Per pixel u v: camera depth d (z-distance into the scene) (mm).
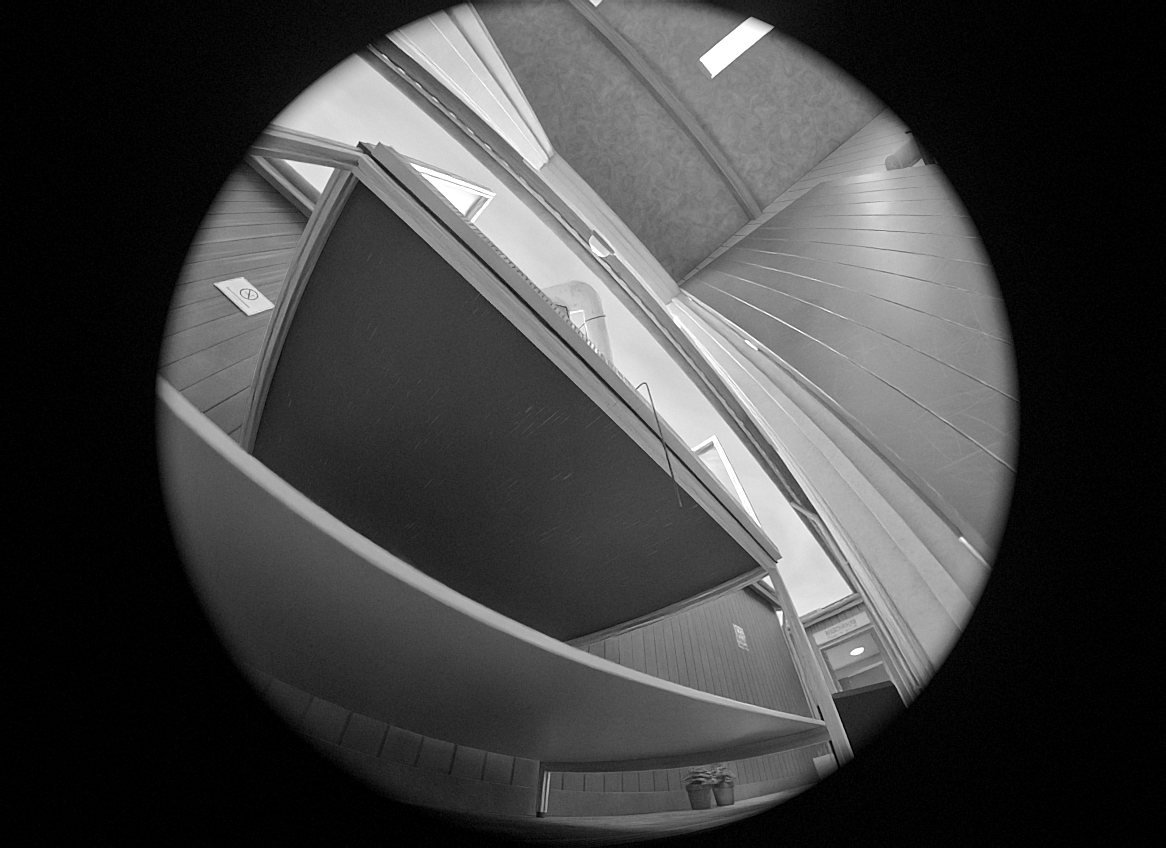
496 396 779
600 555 1103
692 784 1469
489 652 272
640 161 2138
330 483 989
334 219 549
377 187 501
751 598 4513
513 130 913
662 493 930
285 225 1912
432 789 812
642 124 1992
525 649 260
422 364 739
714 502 897
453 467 910
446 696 412
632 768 873
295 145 337
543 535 1055
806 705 3539
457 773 908
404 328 691
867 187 990
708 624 3061
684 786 1499
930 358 431
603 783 1237
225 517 190
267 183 1959
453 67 483
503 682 331
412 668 337
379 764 767
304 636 332
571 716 429
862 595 2658
